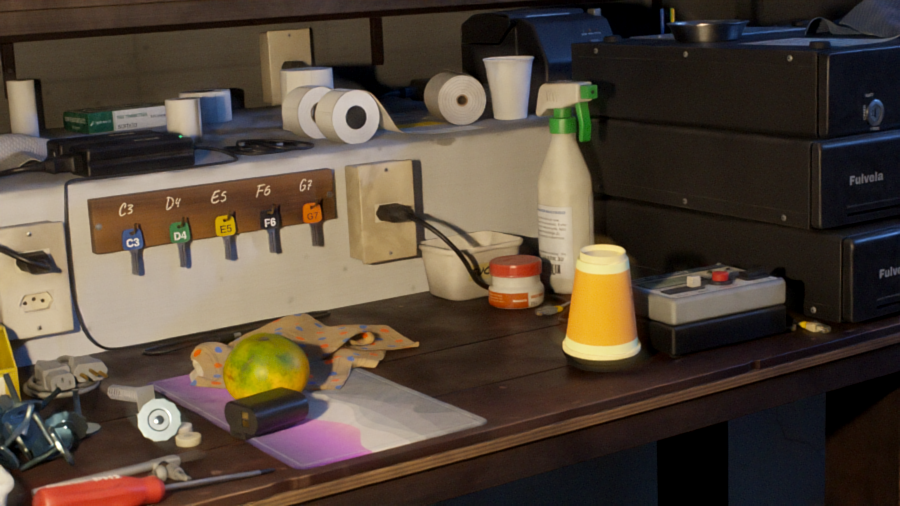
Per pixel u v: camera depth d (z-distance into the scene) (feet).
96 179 5.222
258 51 7.697
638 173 5.796
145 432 4.198
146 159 5.379
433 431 4.177
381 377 4.750
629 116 5.842
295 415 4.205
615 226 5.990
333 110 5.873
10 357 4.675
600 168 6.000
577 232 5.761
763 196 5.216
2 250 4.706
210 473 3.925
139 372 4.960
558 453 4.362
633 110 5.816
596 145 6.000
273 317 5.662
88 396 4.700
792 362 4.838
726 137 5.337
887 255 5.094
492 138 6.109
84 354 5.258
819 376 4.955
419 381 4.704
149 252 5.340
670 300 4.779
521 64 6.488
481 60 6.995
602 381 4.609
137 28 7.236
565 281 5.794
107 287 5.270
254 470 3.934
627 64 5.803
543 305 5.655
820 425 7.514
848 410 5.685
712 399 4.687
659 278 5.086
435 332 5.319
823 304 5.127
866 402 5.601
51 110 7.131
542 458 4.330
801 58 5.050
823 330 5.044
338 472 3.927
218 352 4.909
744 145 5.260
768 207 5.203
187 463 4.014
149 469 3.952
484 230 6.155
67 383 4.632
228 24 7.501
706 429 6.401
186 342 5.337
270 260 5.619
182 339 5.384
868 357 5.083
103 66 7.244
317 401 4.518
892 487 5.553
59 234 5.007
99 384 4.834
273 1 6.653
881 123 5.163
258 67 7.710
